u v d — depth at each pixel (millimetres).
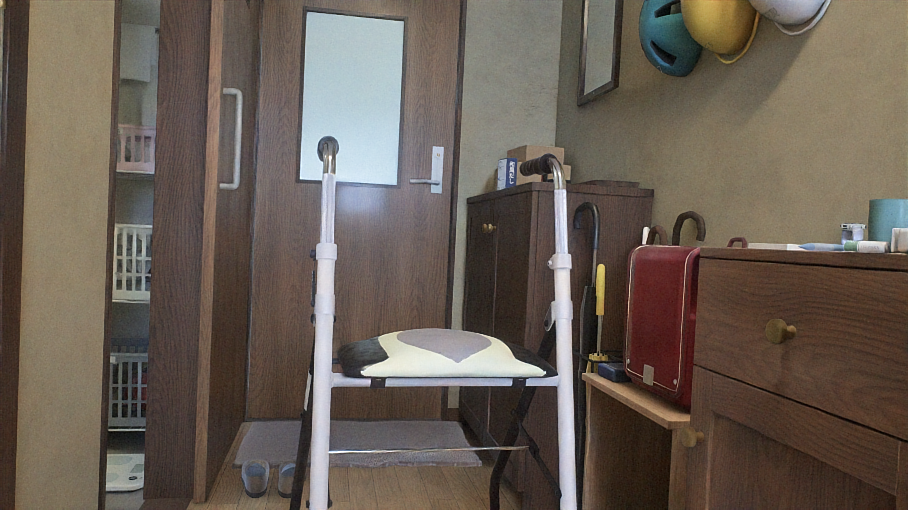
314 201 2696
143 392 2270
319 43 2692
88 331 1005
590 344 1774
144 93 2540
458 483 2093
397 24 2742
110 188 1068
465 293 2704
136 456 2121
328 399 1075
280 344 2694
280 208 2675
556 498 1901
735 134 1554
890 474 667
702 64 1707
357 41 2717
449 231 2806
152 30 2459
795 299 814
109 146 1063
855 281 722
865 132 1173
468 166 2762
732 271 943
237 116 1859
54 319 878
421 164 2764
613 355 1750
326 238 1114
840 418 737
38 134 807
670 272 1284
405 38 2731
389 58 2742
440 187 2777
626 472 1626
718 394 964
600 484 1616
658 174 1913
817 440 768
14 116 730
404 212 2759
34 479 837
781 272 841
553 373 1122
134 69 2451
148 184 2554
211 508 1819
